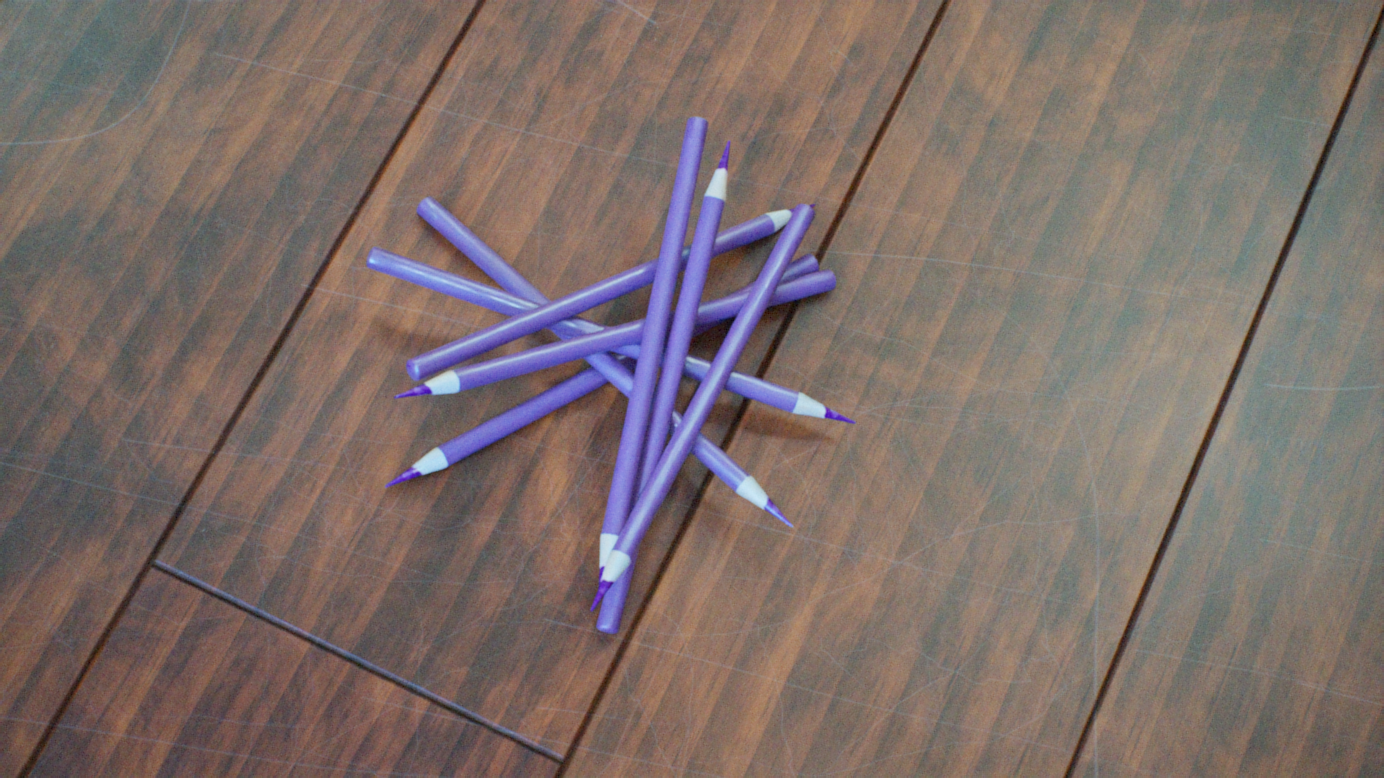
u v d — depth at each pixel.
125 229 0.732
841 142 0.771
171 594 0.694
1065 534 0.733
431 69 0.763
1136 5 0.802
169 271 0.729
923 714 0.708
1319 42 0.806
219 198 0.739
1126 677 0.720
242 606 0.696
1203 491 0.744
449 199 0.748
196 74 0.753
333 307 0.731
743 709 0.702
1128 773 0.709
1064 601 0.726
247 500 0.707
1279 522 0.743
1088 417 0.748
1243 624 0.730
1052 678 0.717
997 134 0.779
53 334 0.717
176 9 0.760
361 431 0.718
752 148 0.767
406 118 0.756
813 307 0.750
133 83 0.749
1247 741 0.717
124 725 0.680
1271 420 0.755
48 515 0.698
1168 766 0.712
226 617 0.694
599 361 0.724
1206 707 0.719
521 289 0.731
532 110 0.762
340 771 0.682
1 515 0.696
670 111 0.768
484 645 0.700
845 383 0.742
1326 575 0.739
